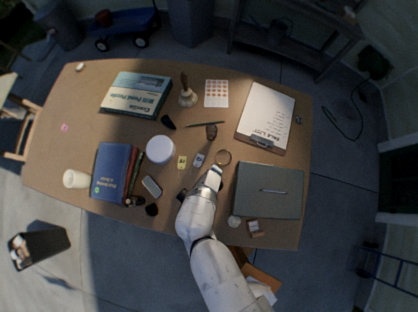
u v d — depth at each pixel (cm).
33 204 88.5
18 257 45.3
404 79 119.1
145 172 51.7
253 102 60.9
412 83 108.4
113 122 50.1
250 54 147.1
